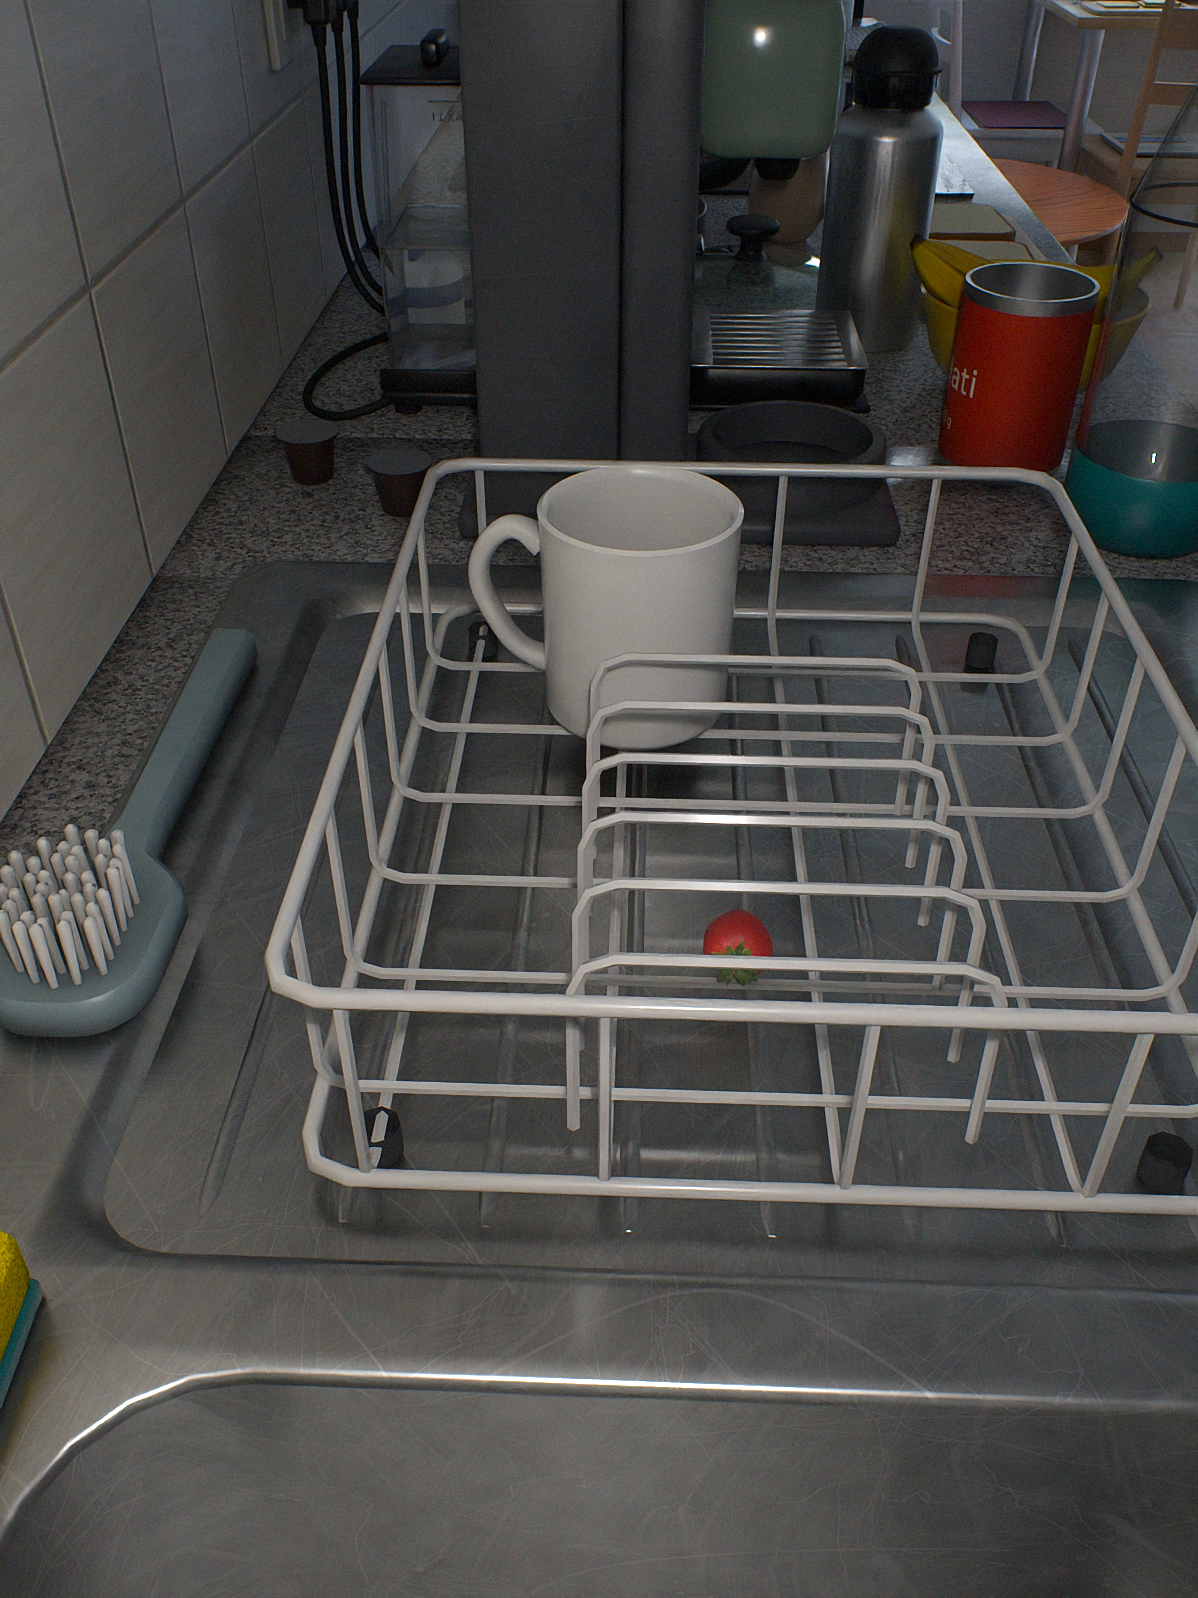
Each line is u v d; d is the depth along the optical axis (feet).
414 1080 1.466
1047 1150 1.394
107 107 2.035
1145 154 11.179
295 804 1.853
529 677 2.112
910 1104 1.379
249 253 2.772
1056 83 13.323
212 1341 1.189
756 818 1.389
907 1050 1.502
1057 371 2.472
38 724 1.855
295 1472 1.256
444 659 2.046
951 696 2.073
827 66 2.479
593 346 2.196
